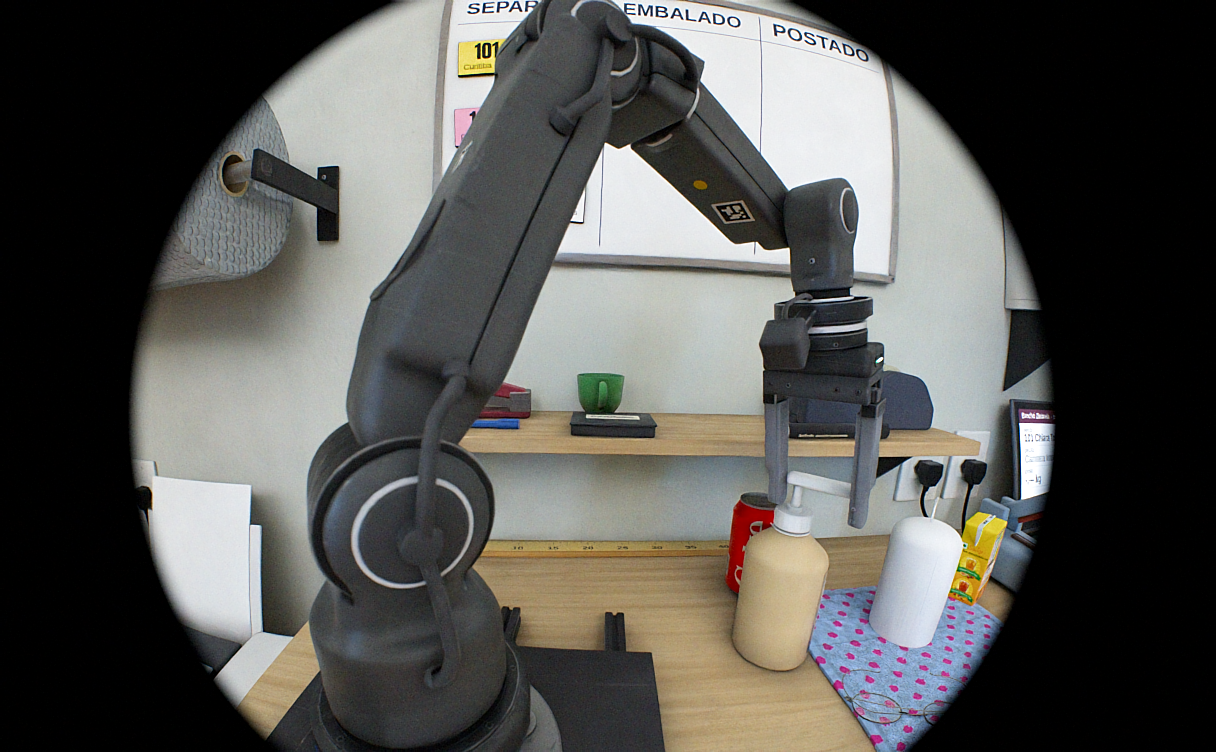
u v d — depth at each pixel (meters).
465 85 0.461
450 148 0.477
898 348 0.562
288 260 0.508
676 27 0.453
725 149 0.230
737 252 0.516
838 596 0.457
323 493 0.131
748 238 0.299
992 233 0.528
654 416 0.537
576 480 0.586
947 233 0.528
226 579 0.500
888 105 0.477
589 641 0.396
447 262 0.137
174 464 0.559
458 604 0.165
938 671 0.321
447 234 0.136
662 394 0.564
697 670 0.358
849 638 0.384
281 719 0.244
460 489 0.154
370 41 0.449
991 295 0.549
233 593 0.498
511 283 0.152
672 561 0.548
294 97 0.459
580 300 0.534
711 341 0.551
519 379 0.553
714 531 0.611
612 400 0.495
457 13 0.438
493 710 0.181
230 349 0.528
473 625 0.163
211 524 0.508
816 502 0.607
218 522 0.509
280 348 0.531
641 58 0.174
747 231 0.290
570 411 0.557
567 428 0.455
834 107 0.478
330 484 0.132
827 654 0.365
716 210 0.277
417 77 0.466
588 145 0.160
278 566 0.600
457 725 0.160
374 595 0.141
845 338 0.264
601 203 0.499
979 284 0.545
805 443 0.423
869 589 0.468
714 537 0.613
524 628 0.411
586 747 0.255
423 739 0.152
